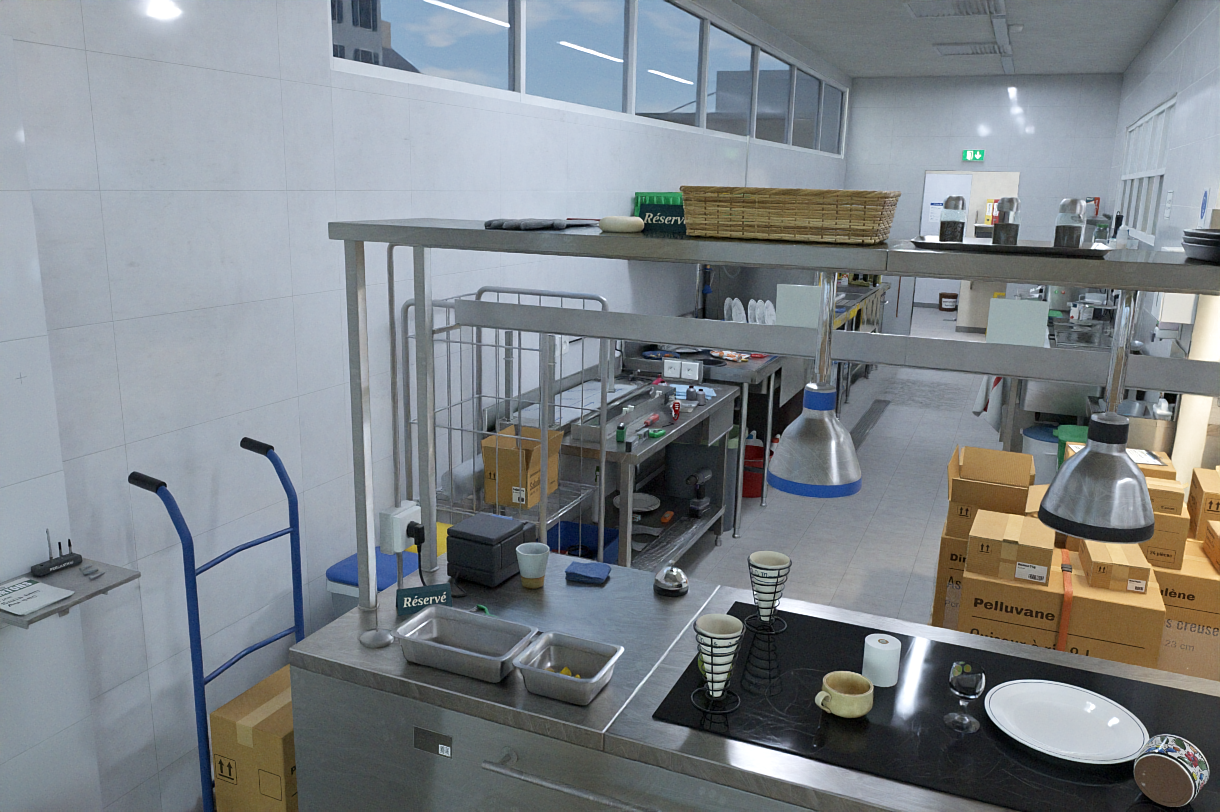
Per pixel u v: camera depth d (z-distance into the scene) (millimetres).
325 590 3046
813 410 1732
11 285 1928
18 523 2001
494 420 3847
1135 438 4155
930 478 6216
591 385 4508
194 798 2626
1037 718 1733
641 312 5319
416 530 2174
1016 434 5939
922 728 1701
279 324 2719
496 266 3800
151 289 2306
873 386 9050
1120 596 3041
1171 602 3385
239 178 2521
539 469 3354
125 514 2311
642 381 4611
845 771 1578
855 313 7498
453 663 1842
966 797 1517
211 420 2527
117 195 2191
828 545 5009
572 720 1707
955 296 14696
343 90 2855
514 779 1775
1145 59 7320
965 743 1658
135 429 2309
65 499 2095
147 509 2369
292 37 2639
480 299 3625
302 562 2928
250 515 2700
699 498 4791
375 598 1964
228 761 2300
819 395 1722
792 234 1617
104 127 2141
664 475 5806
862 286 9330
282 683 2438
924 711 1756
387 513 2154
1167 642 3418
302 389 2839
